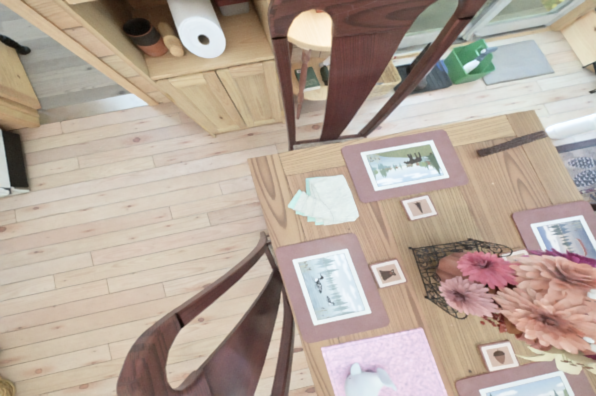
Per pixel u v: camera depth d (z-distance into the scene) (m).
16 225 1.213
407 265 0.463
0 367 1.095
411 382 0.423
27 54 1.388
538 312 0.227
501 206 0.485
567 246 0.466
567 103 1.353
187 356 1.107
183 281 1.167
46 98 1.338
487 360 0.425
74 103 1.333
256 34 0.727
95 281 1.165
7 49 1.328
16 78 1.270
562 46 1.421
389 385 0.378
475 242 0.437
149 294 1.156
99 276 1.170
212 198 1.243
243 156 1.286
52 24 0.745
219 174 1.267
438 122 1.328
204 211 1.231
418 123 1.326
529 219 0.475
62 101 1.335
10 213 1.224
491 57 1.177
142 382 0.204
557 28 1.418
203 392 0.257
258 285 1.166
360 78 0.464
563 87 1.378
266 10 0.572
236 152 1.290
